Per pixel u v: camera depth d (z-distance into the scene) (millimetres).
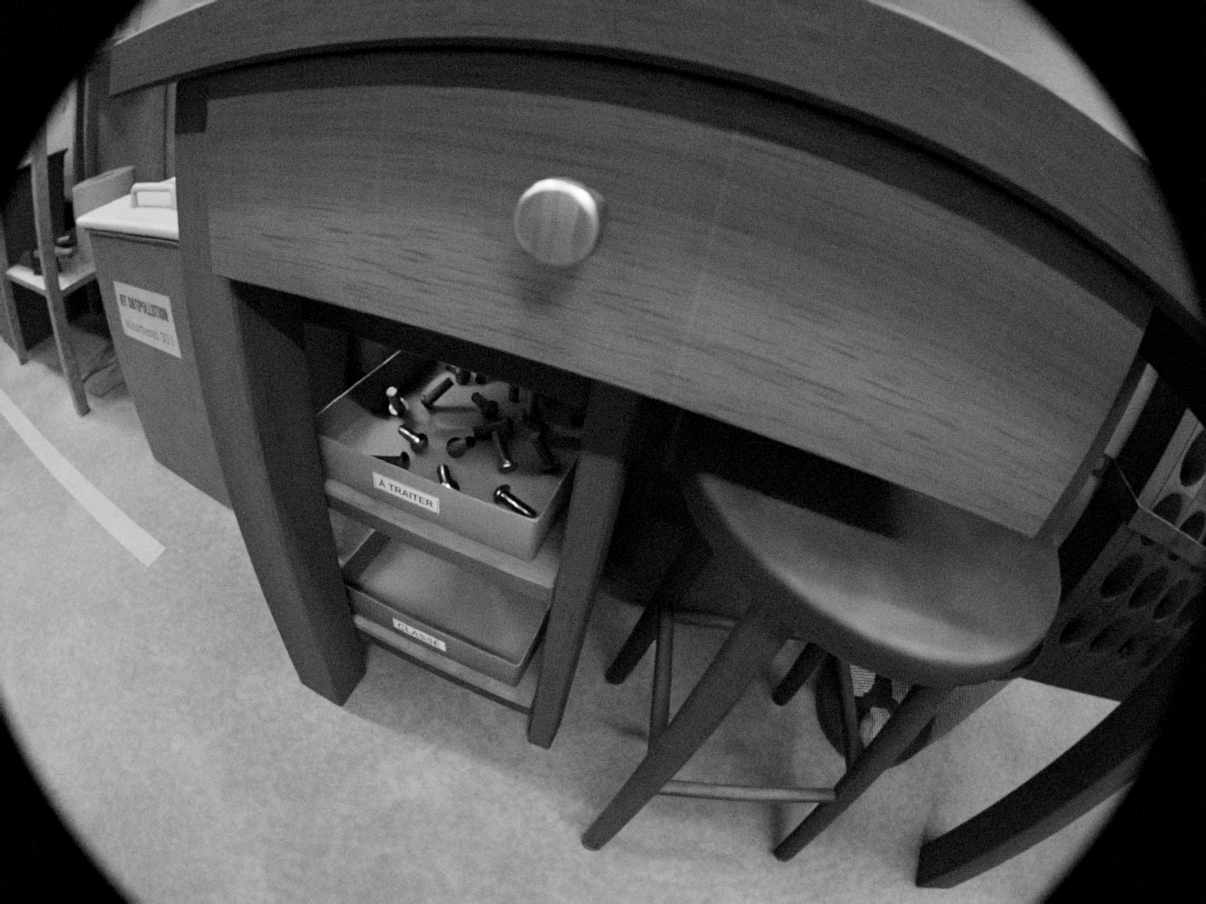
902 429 206
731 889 532
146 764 495
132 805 440
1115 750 297
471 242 227
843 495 334
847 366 202
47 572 649
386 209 230
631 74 169
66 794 396
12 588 590
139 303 647
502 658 653
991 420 188
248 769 549
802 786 654
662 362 229
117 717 526
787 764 682
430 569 740
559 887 521
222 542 820
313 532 506
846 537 303
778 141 166
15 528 683
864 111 135
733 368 220
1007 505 203
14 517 700
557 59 173
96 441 924
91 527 757
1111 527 613
